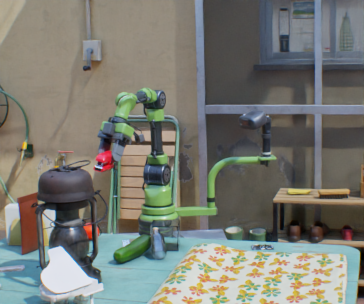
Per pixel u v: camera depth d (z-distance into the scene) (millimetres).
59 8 4154
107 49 4116
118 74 4123
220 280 1759
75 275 1536
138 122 4139
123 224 4269
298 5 3737
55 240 1722
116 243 2126
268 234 4041
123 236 2203
